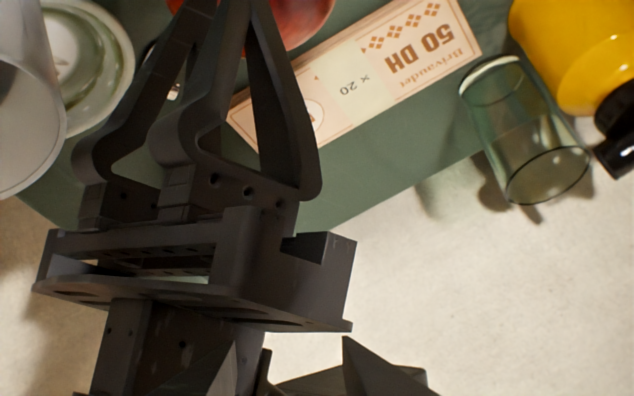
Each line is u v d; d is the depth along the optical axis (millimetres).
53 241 366
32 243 857
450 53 555
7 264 860
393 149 626
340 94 556
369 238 708
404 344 661
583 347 607
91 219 339
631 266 615
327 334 691
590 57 502
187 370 227
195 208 281
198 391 214
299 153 304
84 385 767
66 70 483
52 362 791
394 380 213
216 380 223
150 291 278
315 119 568
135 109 338
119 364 304
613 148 500
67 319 803
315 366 684
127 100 345
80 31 465
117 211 336
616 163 500
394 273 687
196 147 282
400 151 630
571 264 633
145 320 301
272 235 254
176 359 305
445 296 663
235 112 544
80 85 491
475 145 648
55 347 796
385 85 561
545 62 526
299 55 533
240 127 555
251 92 320
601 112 503
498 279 651
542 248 646
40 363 796
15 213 883
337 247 265
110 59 478
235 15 311
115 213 335
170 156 288
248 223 253
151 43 496
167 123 286
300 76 535
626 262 617
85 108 496
